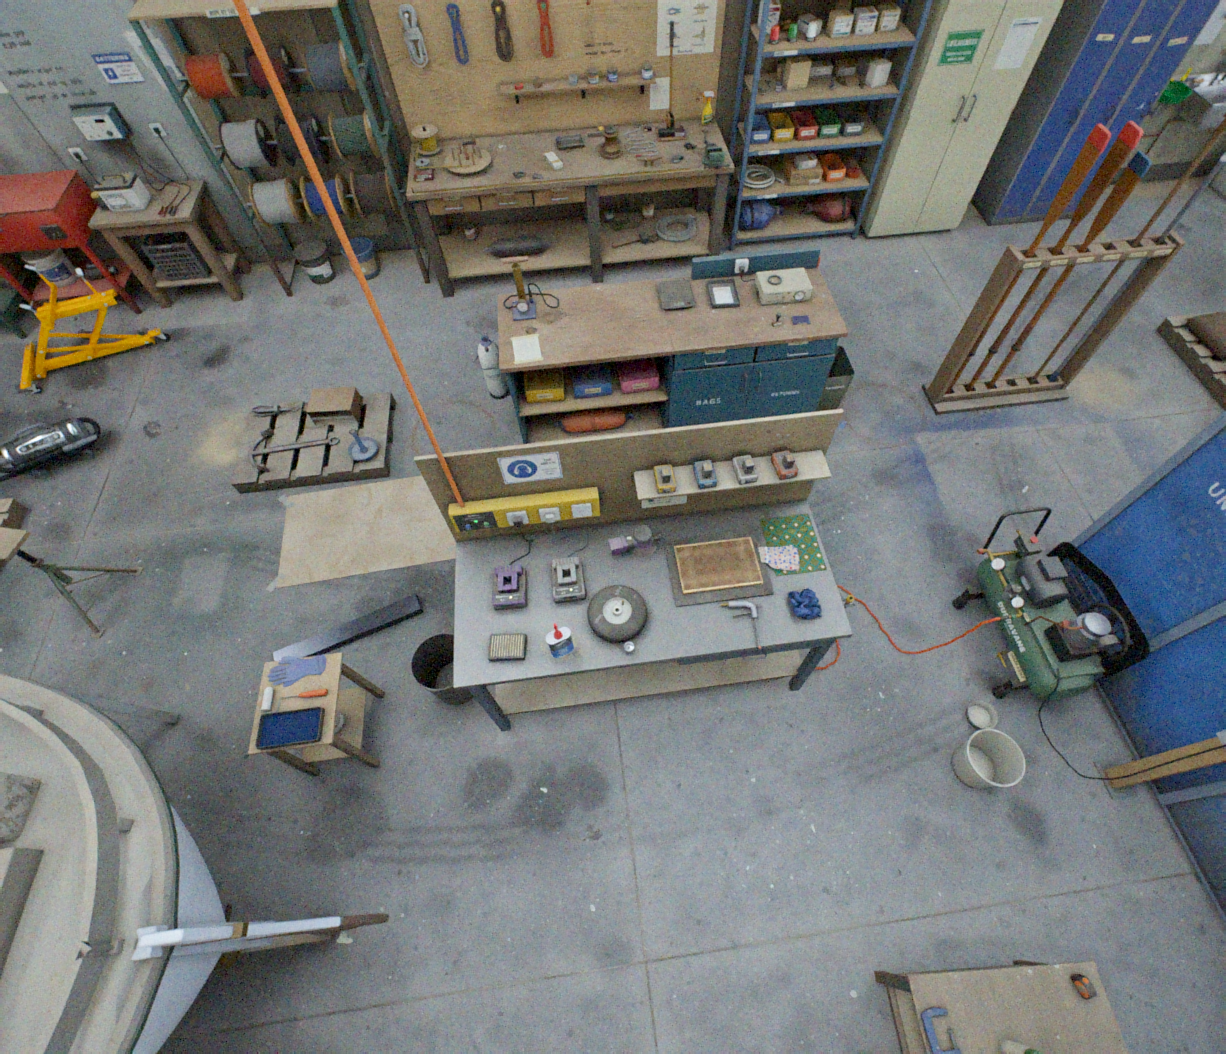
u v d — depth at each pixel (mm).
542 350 3540
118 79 4194
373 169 4905
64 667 3516
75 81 4173
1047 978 2320
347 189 4838
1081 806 3086
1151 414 4421
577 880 2938
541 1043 2623
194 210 4602
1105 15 4285
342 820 3084
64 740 2000
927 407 4478
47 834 1955
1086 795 3112
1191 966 2742
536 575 2781
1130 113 4896
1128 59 4550
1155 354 4735
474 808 3107
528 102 4635
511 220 5413
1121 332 4866
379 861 2988
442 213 4568
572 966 2763
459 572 2793
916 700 3370
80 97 4253
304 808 3115
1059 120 4866
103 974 1733
